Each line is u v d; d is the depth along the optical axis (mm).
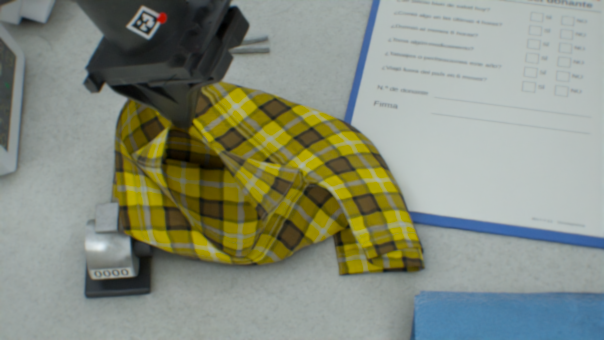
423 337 840
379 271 923
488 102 1021
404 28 1080
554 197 955
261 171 907
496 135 998
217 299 917
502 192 961
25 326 910
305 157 960
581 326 837
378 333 892
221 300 917
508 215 947
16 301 925
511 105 1017
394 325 895
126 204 885
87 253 892
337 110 1029
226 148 990
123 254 892
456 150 990
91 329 906
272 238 909
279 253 907
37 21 1117
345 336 891
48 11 1107
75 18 1116
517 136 996
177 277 932
